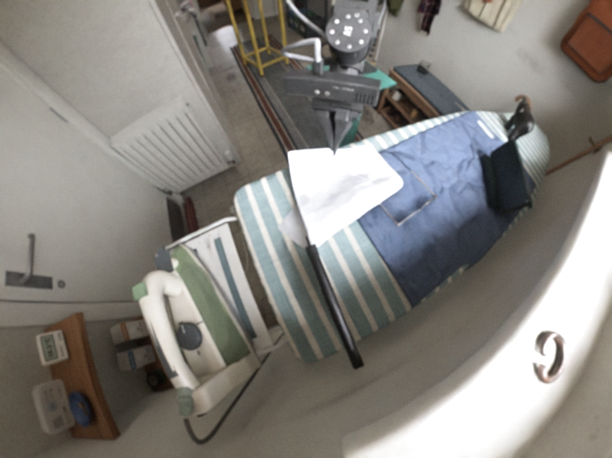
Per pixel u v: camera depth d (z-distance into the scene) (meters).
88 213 0.484
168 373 0.153
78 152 0.469
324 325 0.298
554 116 0.583
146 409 0.292
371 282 0.322
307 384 0.282
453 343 0.204
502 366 0.102
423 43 1.116
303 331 0.295
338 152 0.391
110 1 0.247
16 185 0.204
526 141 0.459
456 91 1.118
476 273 0.370
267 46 1.865
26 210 0.232
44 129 0.301
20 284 0.174
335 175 0.374
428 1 0.782
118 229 0.630
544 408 0.079
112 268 0.530
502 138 0.450
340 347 0.288
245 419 0.216
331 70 0.257
